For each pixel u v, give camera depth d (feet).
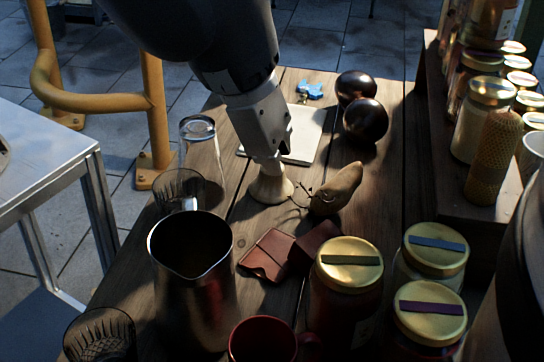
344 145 3.555
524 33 4.272
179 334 2.166
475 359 0.783
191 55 1.643
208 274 1.959
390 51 10.953
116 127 8.494
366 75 3.744
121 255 2.729
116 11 1.570
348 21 12.191
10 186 3.092
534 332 0.577
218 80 1.831
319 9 12.745
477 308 2.499
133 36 1.639
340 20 12.222
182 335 2.164
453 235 2.193
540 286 0.588
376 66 10.394
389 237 2.874
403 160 3.509
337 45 11.123
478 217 2.298
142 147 8.070
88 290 5.878
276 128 2.102
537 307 0.588
